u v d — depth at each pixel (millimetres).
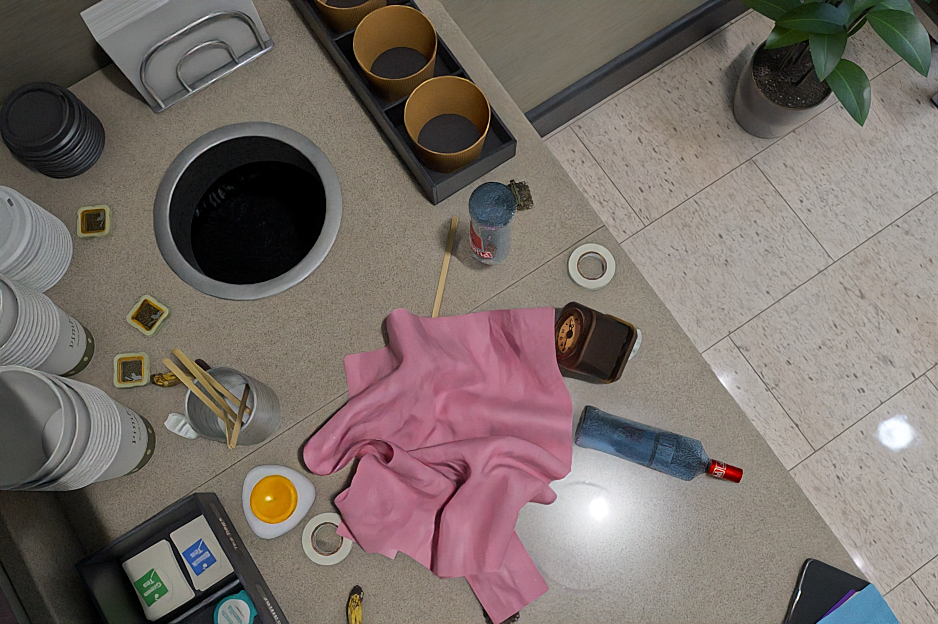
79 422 574
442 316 772
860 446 1641
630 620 705
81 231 792
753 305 1714
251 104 828
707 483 732
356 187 805
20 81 801
